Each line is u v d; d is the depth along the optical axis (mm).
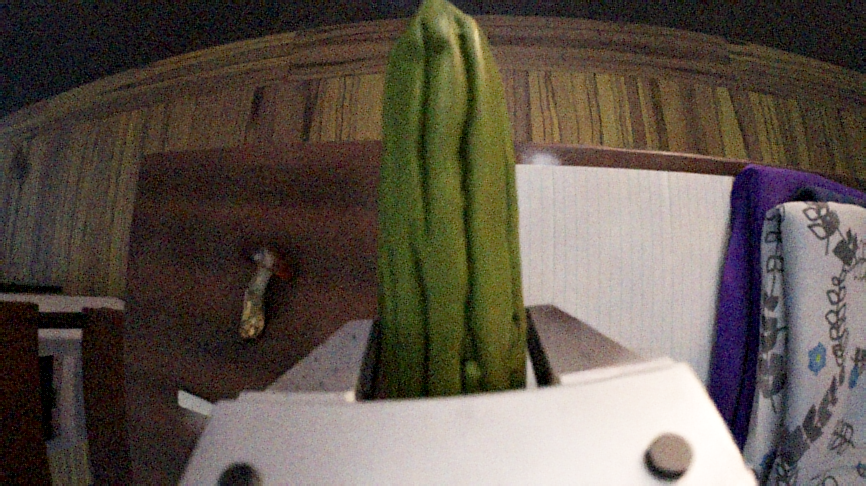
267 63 1103
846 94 894
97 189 1129
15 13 1468
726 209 208
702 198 211
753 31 960
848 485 157
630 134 963
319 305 227
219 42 1141
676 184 214
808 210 161
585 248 215
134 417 231
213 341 231
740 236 201
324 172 237
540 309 102
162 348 235
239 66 1114
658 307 206
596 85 988
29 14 1420
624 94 978
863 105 881
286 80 1085
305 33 1103
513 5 1045
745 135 926
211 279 237
